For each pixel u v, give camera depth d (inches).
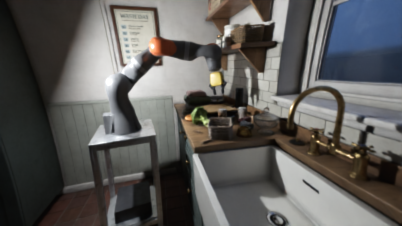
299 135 43.01
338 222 30.14
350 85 39.56
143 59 52.71
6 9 67.09
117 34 74.05
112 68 77.31
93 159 50.98
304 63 48.75
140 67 52.87
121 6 72.22
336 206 29.96
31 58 72.19
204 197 31.79
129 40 75.69
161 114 85.70
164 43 50.09
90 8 71.46
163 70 81.19
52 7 69.74
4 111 59.48
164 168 92.94
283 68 48.98
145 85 81.33
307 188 34.64
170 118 87.02
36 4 68.97
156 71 80.74
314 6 45.76
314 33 45.74
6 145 59.08
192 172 53.60
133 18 74.18
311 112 40.41
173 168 93.57
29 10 69.06
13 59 65.40
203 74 85.01
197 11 78.15
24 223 64.94
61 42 72.40
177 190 81.75
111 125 56.21
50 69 73.87
